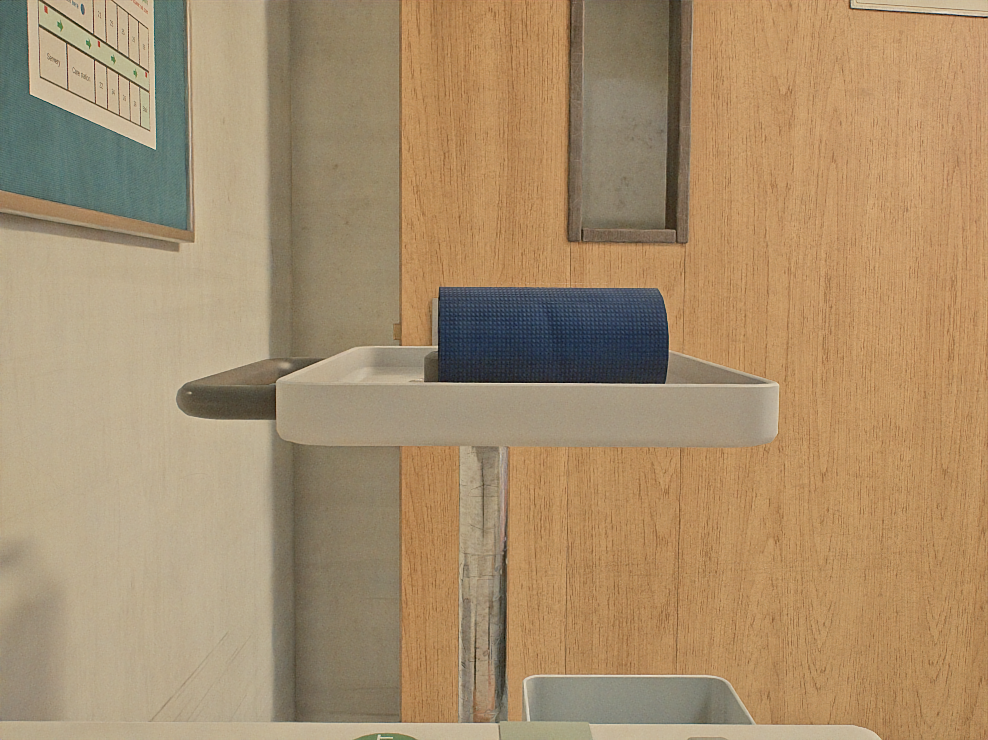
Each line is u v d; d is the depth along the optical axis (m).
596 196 1.670
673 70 1.502
